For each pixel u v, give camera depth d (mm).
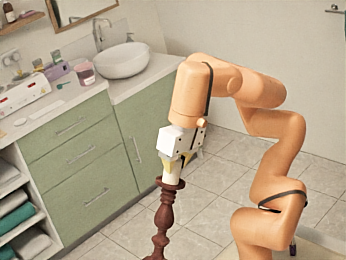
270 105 1193
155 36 3384
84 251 2703
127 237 2738
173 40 3373
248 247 1216
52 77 2687
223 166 3159
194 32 3167
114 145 2685
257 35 2771
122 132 2702
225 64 1002
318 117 2734
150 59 3004
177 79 969
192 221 2741
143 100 2756
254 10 2687
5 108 2382
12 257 2470
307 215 2557
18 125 2256
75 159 2468
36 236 2632
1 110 2368
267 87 1132
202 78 945
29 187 2458
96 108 2536
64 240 2587
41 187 2403
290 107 2865
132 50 3003
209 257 2454
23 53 2696
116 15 3100
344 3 2223
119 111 2650
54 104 2399
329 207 2567
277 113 1271
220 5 2865
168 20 3300
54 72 2688
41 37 2754
